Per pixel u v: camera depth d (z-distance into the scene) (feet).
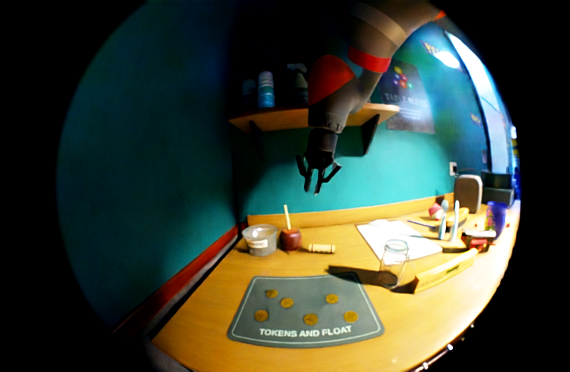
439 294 0.410
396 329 0.357
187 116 1.109
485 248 0.384
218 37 1.356
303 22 1.779
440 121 1.708
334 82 0.830
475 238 0.513
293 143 2.032
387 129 1.874
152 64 0.554
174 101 0.905
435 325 0.242
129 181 0.558
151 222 0.706
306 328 0.514
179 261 0.892
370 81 0.826
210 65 1.349
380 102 1.841
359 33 0.464
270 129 1.936
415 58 1.603
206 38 1.101
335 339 0.417
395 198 1.954
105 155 0.378
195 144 1.268
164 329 0.362
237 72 2.000
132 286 0.410
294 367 0.295
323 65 0.801
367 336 0.383
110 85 0.291
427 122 1.749
